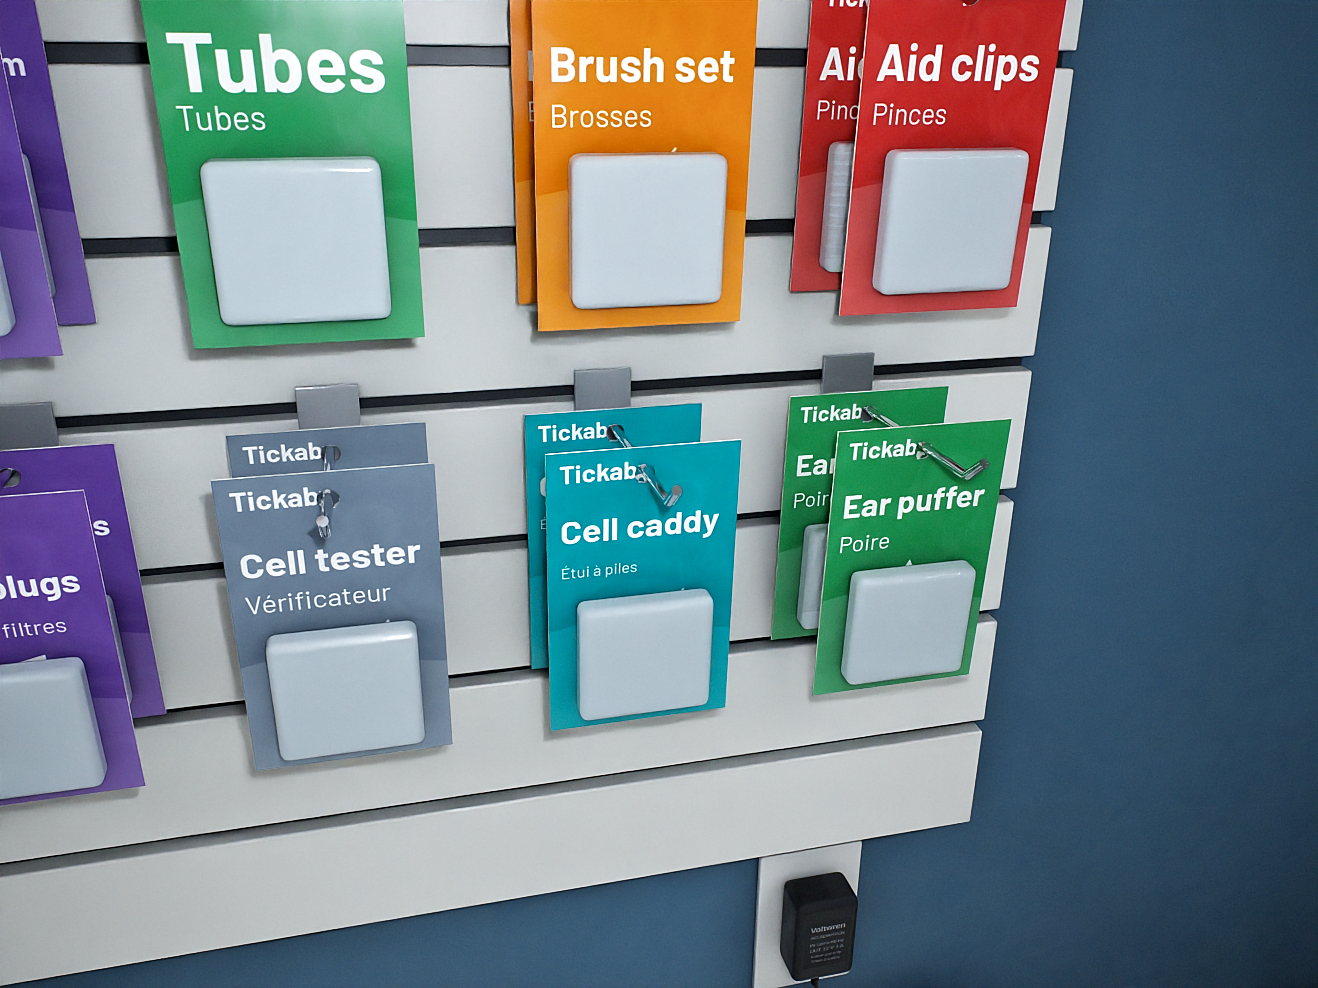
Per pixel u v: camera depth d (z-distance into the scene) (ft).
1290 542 2.454
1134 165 2.028
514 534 1.898
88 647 1.489
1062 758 2.519
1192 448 2.293
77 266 1.507
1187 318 2.176
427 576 1.570
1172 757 2.606
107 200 1.560
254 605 1.523
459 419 1.800
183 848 1.962
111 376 1.645
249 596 1.516
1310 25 2.014
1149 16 1.931
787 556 1.947
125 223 1.576
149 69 1.515
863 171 1.520
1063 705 2.461
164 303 1.626
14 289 1.320
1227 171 2.080
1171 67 1.976
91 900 1.948
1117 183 2.032
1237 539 2.413
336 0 1.278
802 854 2.404
